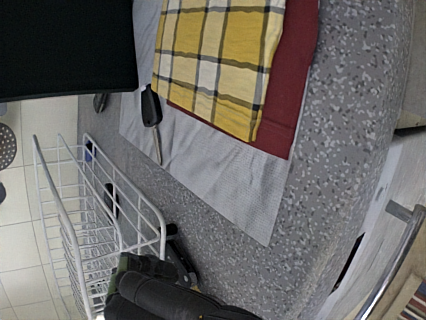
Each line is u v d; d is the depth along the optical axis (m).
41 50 0.299
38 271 0.712
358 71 0.160
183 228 0.337
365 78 0.157
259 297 0.253
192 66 0.254
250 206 0.249
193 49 0.249
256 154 0.236
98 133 0.531
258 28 0.189
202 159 0.291
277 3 0.173
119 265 0.188
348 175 0.177
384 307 0.991
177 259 0.329
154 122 0.337
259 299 0.254
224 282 0.291
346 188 0.179
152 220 0.396
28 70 0.289
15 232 0.634
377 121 0.156
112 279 0.203
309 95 0.192
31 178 0.624
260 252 0.247
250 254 0.256
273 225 0.231
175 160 0.328
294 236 0.217
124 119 0.425
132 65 0.372
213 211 0.290
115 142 0.466
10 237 0.628
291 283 0.222
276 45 0.188
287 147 0.208
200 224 0.310
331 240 0.191
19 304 0.695
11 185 0.594
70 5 0.320
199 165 0.296
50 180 0.334
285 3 0.177
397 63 0.150
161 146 0.348
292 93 0.195
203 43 0.237
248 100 0.210
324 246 0.196
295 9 0.172
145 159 0.388
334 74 0.174
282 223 0.225
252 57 0.199
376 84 0.152
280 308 0.234
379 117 0.155
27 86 0.288
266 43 0.187
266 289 0.245
